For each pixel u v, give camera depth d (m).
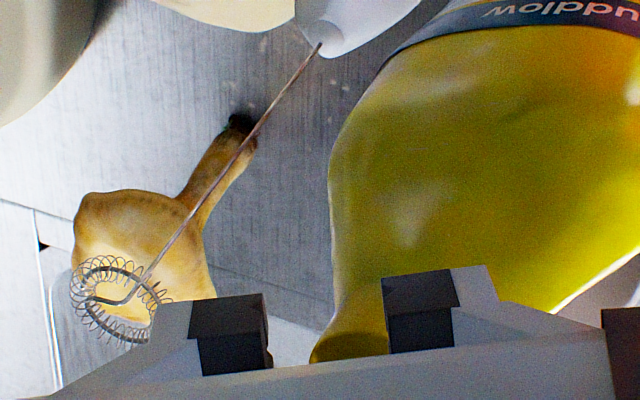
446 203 0.307
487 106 0.323
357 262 0.304
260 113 0.564
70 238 0.655
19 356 0.726
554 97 0.320
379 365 0.151
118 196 0.504
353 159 0.334
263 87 0.556
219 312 0.196
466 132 0.320
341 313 0.293
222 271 0.628
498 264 0.297
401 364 0.151
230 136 0.561
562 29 0.341
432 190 0.312
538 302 0.304
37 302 0.693
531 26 0.346
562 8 0.350
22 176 0.642
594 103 0.318
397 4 0.392
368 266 0.300
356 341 0.285
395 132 0.330
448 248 0.297
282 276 0.615
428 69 0.345
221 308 0.198
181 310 0.199
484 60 0.338
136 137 0.599
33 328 0.707
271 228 0.600
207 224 0.614
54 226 0.654
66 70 0.560
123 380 0.176
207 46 0.554
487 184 0.309
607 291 0.496
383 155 0.328
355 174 0.330
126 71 0.579
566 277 0.307
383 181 0.322
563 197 0.306
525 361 0.148
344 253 0.311
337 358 0.289
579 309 0.504
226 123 0.575
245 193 0.594
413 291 0.195
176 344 0.187
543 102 0.319
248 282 0.626
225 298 0.201
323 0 0.388
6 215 0.663
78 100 0.600
